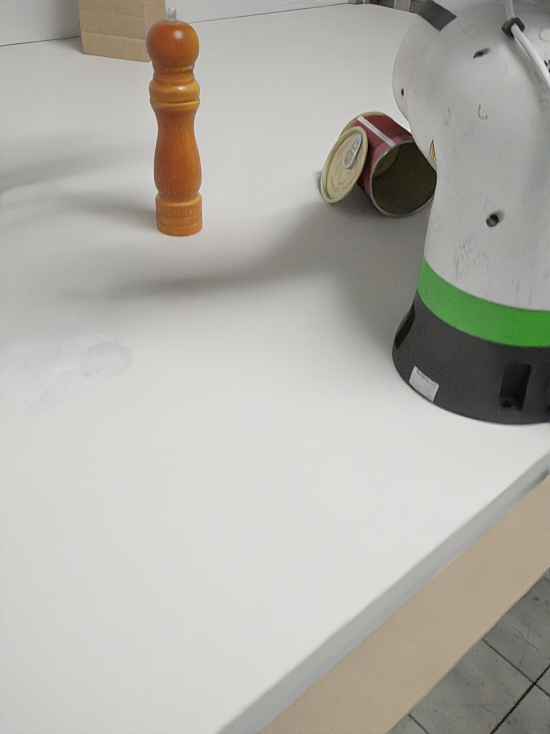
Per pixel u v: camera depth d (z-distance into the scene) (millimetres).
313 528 429
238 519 432
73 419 499
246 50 1413
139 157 914
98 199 803
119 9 1257
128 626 370
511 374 508
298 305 637
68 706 335
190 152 691
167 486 451
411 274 693
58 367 545
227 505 440
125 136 976
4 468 457
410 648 925
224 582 395
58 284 647
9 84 1148
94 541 413
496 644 1195
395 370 563
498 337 484
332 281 675
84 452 473
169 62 633
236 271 682
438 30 542
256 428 500
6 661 352
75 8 1411
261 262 699
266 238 743
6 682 343
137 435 488
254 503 443
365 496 452
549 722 1092
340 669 897
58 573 394
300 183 868
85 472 458
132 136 977
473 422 516
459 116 450
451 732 1072
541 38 427
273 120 1062
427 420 515
